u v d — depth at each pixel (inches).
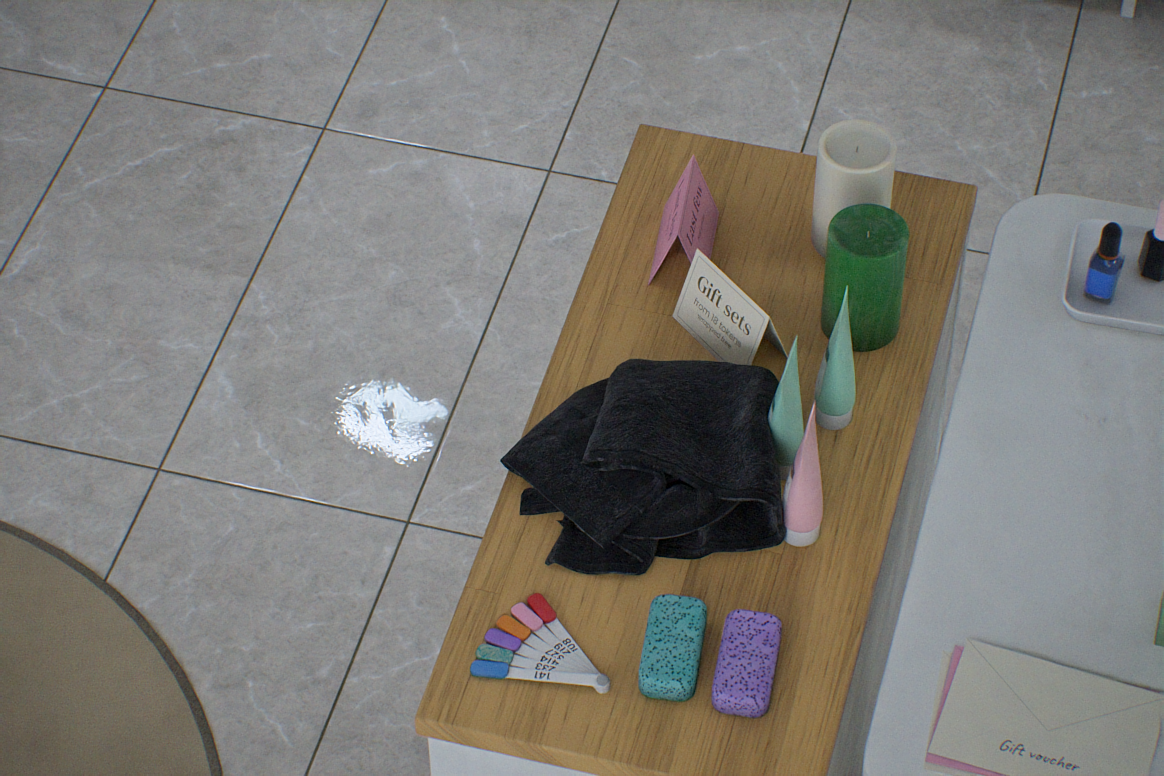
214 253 141.27
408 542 129.16
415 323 138.12
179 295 139.37
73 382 135.61
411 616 126.39
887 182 97.81
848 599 90.46
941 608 89.73
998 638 88.95
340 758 121.40
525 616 89.78
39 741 121.77
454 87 149.27
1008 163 145.42
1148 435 94.46
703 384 93.70
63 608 126.48
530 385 135.44
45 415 134.24
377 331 137.77
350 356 136.69
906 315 98.61
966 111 147.99
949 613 89.60
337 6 153.54
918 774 85.60
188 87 149.30
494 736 87.06
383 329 137.86
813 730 87.14
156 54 151.01
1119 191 144.07
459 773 89.51
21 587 127.26
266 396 135.01
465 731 87.24
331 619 126.28
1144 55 150.84
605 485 91.69
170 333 137.70
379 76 149.84
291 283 139.90
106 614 126.25
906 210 102.01
